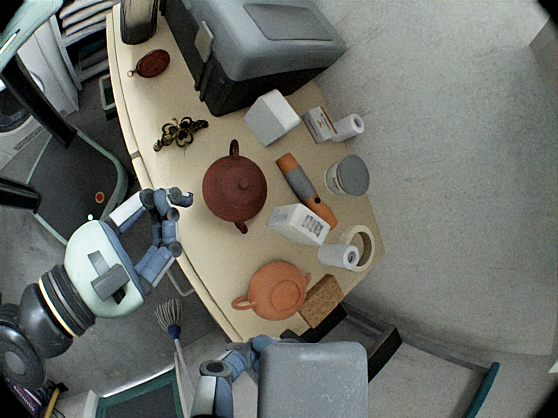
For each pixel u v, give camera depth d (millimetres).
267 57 208
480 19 114
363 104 402
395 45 271
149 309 946
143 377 829
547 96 81
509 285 239
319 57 264
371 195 504
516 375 136
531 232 182
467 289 345
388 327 492
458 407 204
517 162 183
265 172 384
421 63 255
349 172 398
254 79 252
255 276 312
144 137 284
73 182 609
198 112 329
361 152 471
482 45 143
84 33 414
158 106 295
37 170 487
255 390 591
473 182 275
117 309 126
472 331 343
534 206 169
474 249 311
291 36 212
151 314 947
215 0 168
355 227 449
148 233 996
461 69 201
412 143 355
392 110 355
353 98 413
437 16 173
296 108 428
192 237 315
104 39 593
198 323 1073
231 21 177
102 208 683
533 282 179
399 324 603
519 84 122
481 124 220
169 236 190
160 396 688
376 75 340
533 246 180
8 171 451
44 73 333
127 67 260
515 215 211
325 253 404
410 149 364
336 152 472
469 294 342
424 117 308
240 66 208
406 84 302
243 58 195
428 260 428
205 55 230
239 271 347
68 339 75
